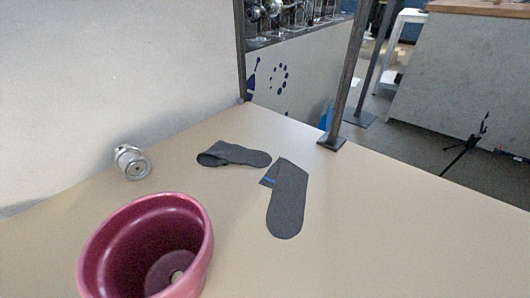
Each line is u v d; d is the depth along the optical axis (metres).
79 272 0.224
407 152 1.679
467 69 1.486
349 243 0.378
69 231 0.399
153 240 0.330
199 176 0.504
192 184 0.485
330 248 0.371
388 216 0.419
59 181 0.461
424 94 1.714
